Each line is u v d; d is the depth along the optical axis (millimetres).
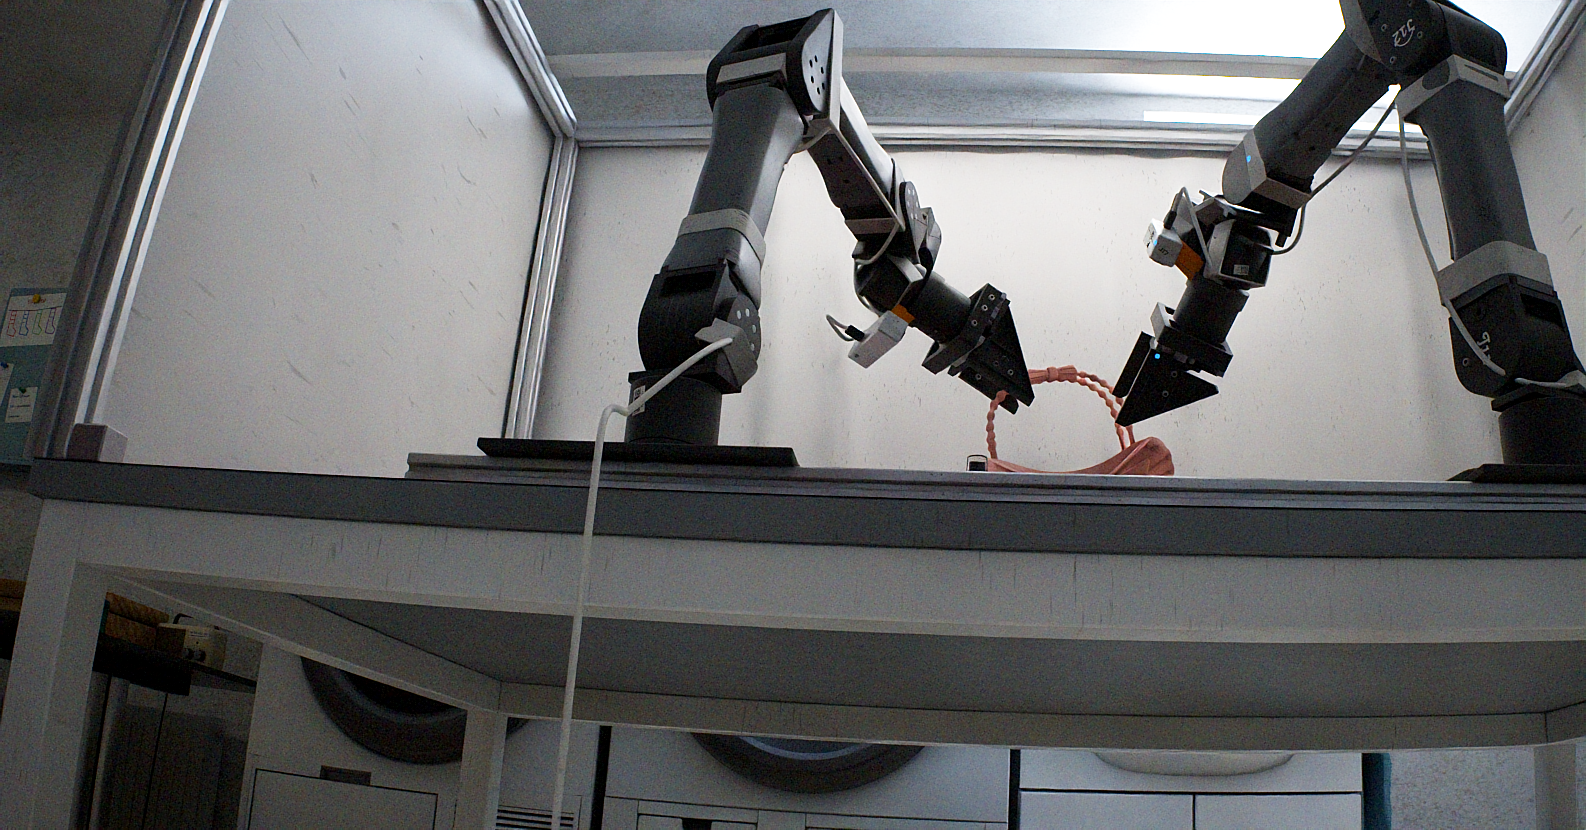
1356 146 1645
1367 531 617
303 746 1786
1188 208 1146
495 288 1607
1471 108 794
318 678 1780
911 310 1206
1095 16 2541
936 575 646
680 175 1786
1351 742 1340
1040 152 1731
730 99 924
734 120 910
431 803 1740
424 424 1397
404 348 1321
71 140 3076
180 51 837
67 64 2862
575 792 1730
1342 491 638
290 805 1753
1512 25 2376
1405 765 2206
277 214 1045
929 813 1678
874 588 647
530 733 1767
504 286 1641
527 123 1698
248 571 690
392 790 1751
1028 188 1714
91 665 719
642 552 668
